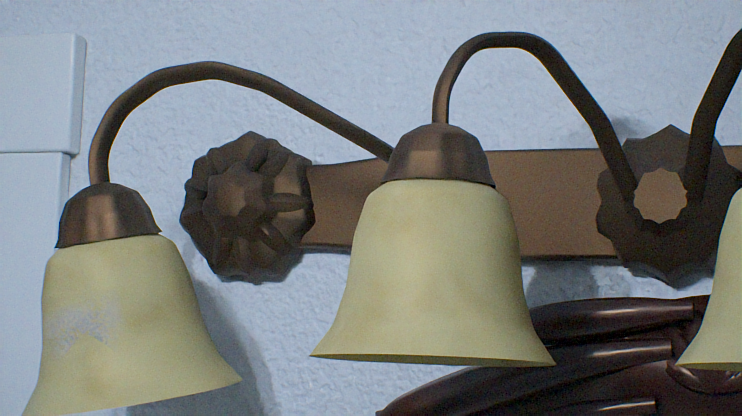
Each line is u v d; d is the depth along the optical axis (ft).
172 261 3.904
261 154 4.332
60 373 3.813
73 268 3.834
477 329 3.389
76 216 3.891
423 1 4.354
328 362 4.316
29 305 4.550
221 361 3.933
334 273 4.341
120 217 3.879
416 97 4.328
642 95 4.140
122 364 3.771
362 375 4.283
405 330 3.377
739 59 3.676
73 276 3.829
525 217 4.142
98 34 4.648
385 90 4.357
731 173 3.951
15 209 4.600
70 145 4.569
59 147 4.569
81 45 4.627
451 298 3.404
